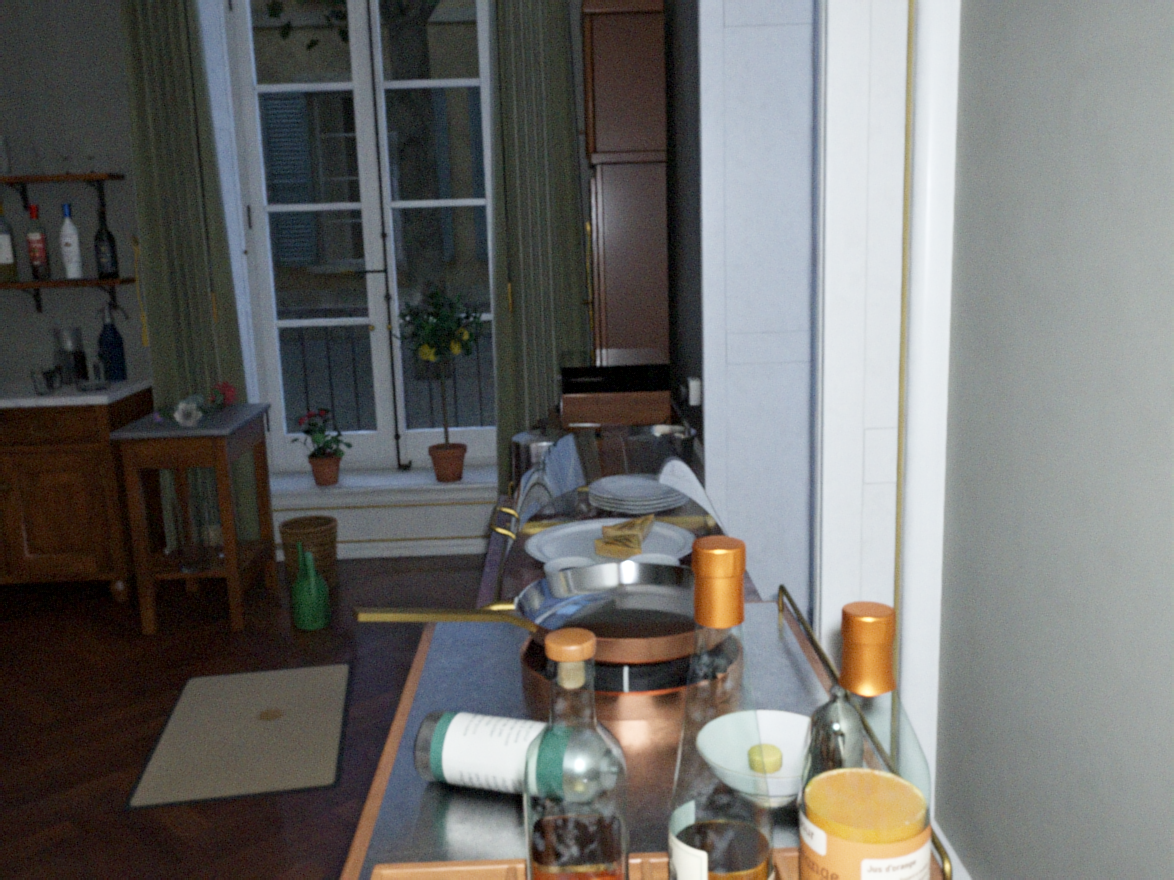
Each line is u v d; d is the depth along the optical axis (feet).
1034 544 3.210
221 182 13.759
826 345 4.302
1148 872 2.628
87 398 12.873
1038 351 3.136
